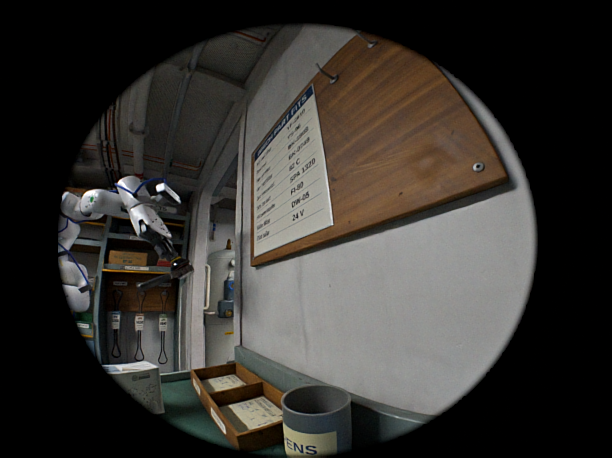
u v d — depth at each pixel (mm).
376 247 261
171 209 1730
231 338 1667
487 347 149
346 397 202
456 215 189
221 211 2440
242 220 682
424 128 206
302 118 416
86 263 1547
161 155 1453
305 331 353
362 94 286
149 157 1358
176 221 1816
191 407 315
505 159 153
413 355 203
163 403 314
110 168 1235
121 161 1205
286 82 553
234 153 1143
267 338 456
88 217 578
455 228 188
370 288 260
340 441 160
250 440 205
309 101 402
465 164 171
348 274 292
